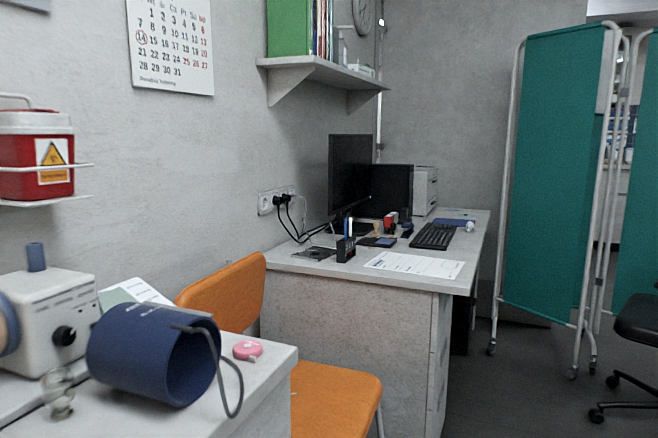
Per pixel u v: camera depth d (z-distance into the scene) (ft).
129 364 1.880
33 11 2.612
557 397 6.478
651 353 7.795
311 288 4.767
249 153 4.903
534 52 6.966
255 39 4.830
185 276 4.070
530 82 7.074
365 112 8.627
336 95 7.154
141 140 3.455
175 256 3.923
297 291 4.843
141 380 1.864
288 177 5.821
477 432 5.710
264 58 4.815
